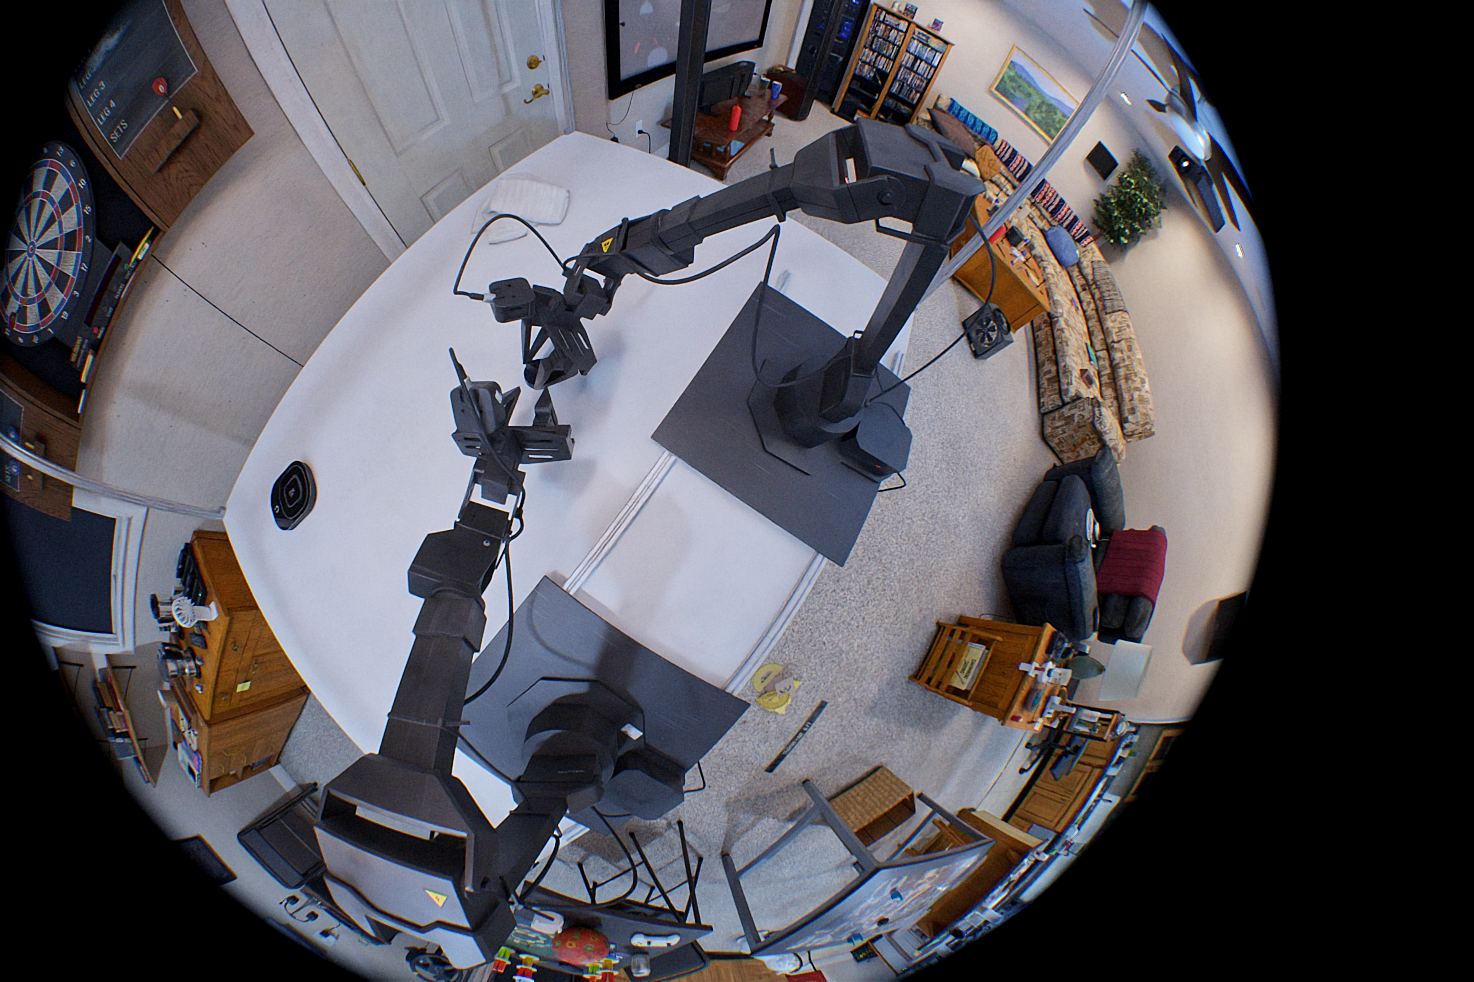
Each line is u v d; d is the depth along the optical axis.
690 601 0.440
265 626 0.582
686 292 0.630
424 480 0.498
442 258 0.672
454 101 0.788
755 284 0.641
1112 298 0.966
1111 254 1.073
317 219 0.650
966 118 1.694
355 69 0.450
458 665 0.155
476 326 0.603
